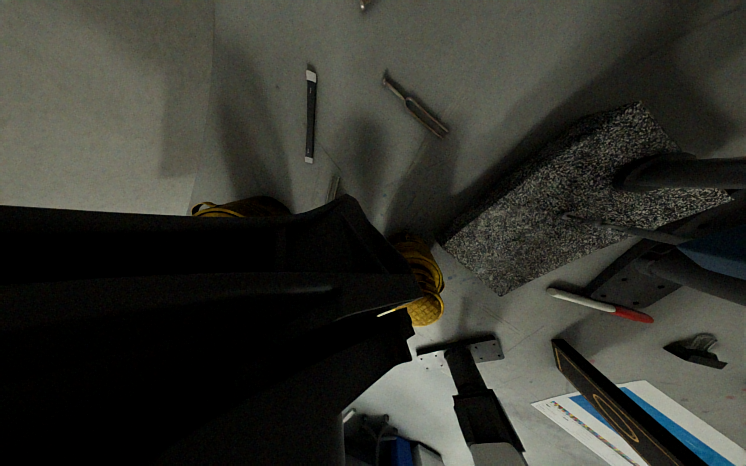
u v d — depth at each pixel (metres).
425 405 2.200
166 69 0.278
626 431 0.326
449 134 0.234
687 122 0.229
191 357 0.072
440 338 0.409
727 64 0.213
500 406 0.312
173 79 0.288
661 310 0.332
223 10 0.205
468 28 0.197
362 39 0.203
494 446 0.274
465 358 0.384
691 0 0.197
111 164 0.290
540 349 0.397
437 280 0.241
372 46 0.204
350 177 0.265
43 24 0.215
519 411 0.490
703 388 0.390
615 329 0.357
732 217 0.258
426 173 0.257
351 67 0.212
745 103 0.224
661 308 0.330
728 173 0.171
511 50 0.203
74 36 0.226
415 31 0.199
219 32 0.211
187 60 0.290
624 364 0.389
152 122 0.295
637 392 0.414
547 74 0.210
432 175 0.257
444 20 0.195
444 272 0.331
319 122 0.236
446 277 0.336
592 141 0.199
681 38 0.205
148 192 0.345
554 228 0.240
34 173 0.255
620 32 0.201
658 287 0.304
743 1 0.199
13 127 0.231
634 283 0.302
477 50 0.203
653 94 0.219
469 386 0.349
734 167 0.171
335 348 0.068
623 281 0.302
